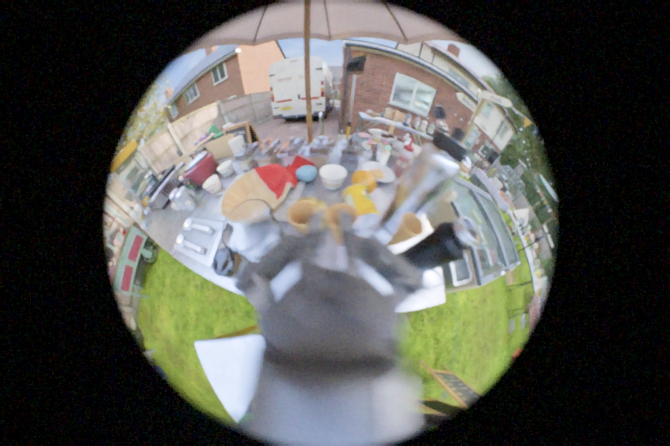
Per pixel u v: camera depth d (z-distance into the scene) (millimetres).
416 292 56
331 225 169
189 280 800
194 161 329
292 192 384
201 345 99
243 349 131
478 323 555
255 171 354
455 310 739
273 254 78
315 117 4240
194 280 817
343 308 52
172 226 286
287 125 3509
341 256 282
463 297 819
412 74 1051
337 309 52
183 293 680
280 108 2995
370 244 88
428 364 477
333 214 195
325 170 390
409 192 206
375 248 84
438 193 163
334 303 53
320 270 72
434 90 1171
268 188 366
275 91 2393
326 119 3982
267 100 3800
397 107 1918
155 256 754
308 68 360
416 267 200
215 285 858
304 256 72
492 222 323
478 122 446
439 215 438
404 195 222
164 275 672
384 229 324
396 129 2453
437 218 451
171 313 462
